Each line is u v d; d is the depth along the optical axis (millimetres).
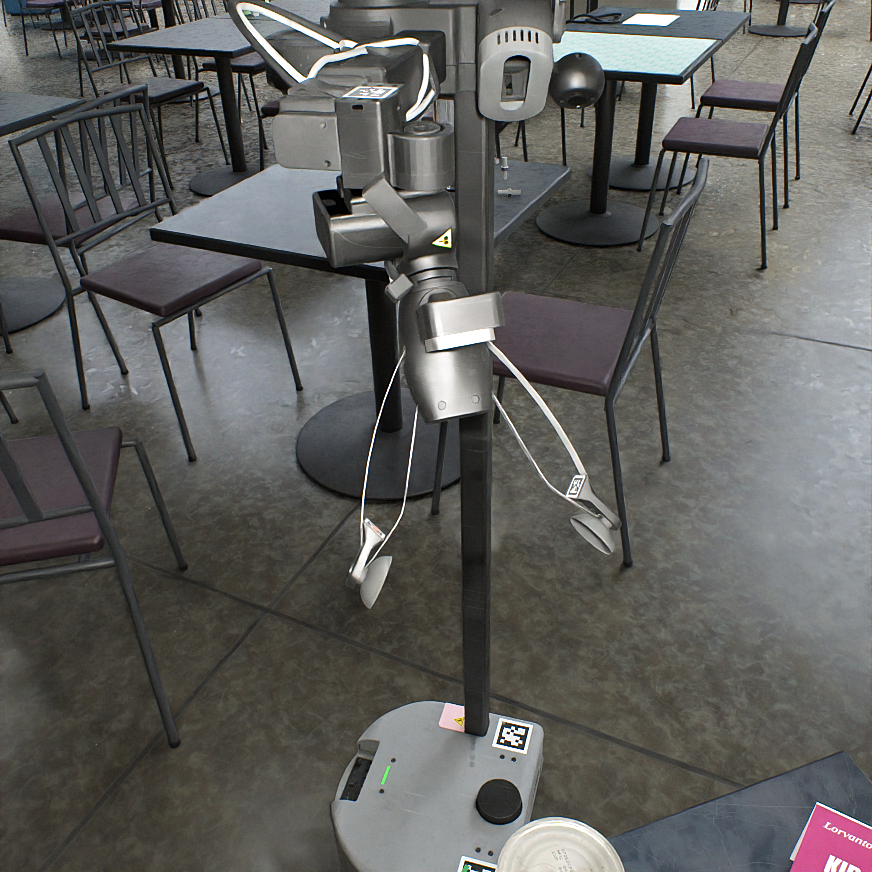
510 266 3470
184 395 2720
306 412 2613
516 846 587
